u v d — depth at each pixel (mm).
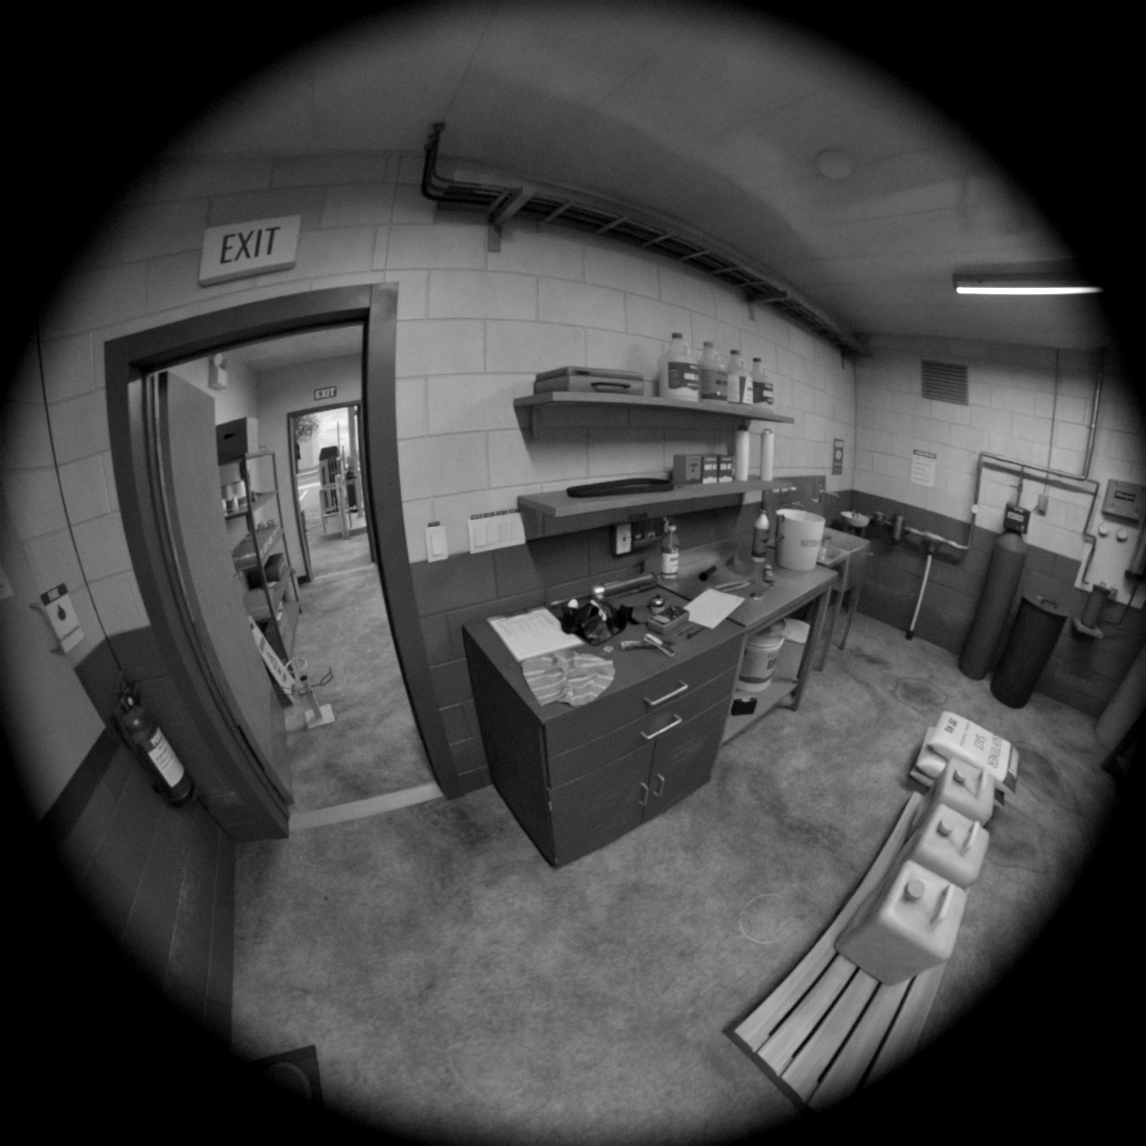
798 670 2210
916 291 1307
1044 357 1087
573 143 791
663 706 1199
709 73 403
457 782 1624
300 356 3203
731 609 1477
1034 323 907
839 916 764
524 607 1570
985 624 1809
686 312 1563
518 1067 475
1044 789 838
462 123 623
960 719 1295
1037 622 1309
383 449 1118
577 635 1343
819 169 683
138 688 746
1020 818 791
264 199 563
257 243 603
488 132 691
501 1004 690
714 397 1516
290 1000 509
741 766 1774
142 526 688
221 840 940
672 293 1493
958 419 1929
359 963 735
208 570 1205
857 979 517
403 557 1253
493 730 1403
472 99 520
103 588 624
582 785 1115
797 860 1158
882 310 1814
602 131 716
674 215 1320
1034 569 1529
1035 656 1317
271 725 1606
